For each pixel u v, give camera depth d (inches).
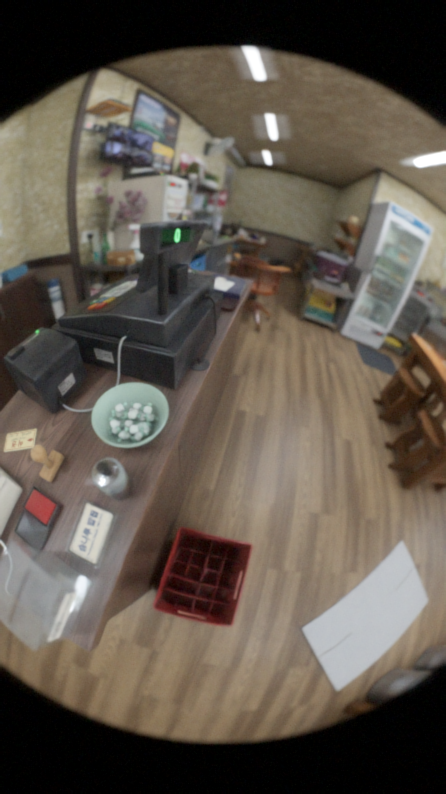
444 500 40.68
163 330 16.36
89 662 10.92
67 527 10.33
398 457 49.04
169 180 31.65
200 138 54.90
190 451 31.68
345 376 76.33
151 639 19.12
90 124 13.56
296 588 28.83
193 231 17.38
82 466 13.64
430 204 43.59
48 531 9.45
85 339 18.16
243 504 40.95
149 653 16.65
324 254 80.94
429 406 60.28
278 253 174.81
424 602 18.61
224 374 50.84
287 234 159.00
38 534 9.12
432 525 35.36
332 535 36.76
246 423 55.34
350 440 55.35
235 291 36.70
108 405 16.00
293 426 56.53
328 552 34.06
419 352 49.13
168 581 28.24
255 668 15.84
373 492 44.19
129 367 19.33
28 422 14.88
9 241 31.52
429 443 38.24
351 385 73.07
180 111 30.85
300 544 35.50
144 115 22.66
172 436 16.79
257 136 56.23
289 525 38.38
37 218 31.62
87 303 19.67
